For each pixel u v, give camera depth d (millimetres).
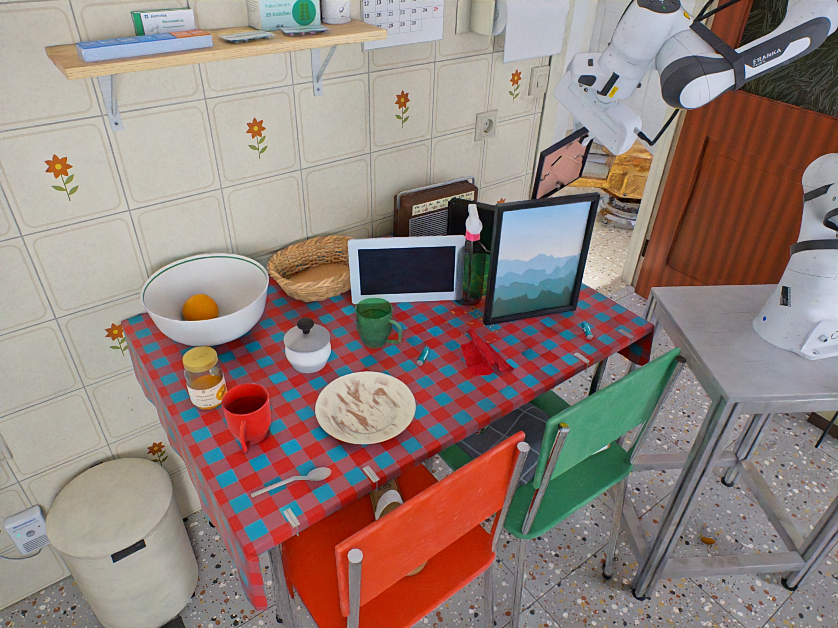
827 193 1146
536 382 1223
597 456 1456
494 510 1110
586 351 1308
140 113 1175
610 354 1326
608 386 1133
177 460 1672
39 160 1111
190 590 1580
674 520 1409
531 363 1271
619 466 1433
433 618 1575
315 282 1373
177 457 1666
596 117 1198
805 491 1938
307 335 1197
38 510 1455
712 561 1577
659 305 1451
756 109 2117
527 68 1731
